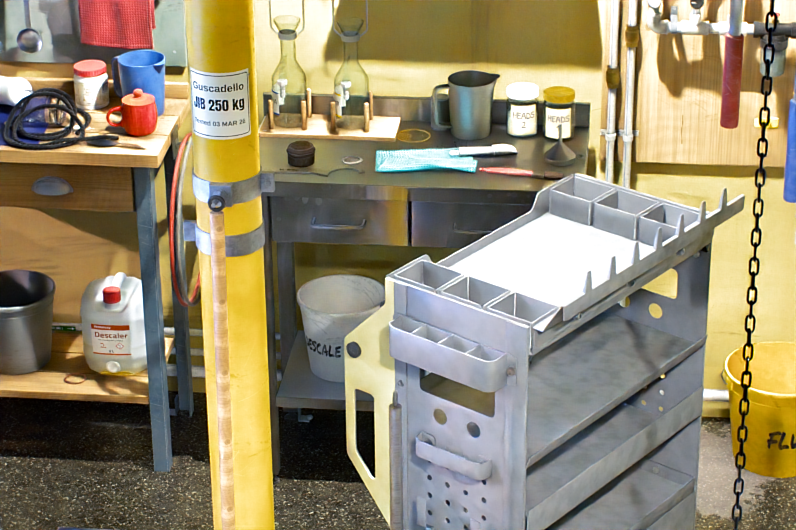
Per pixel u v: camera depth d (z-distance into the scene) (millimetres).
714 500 5395
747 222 5512
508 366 4091
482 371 4067
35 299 5669
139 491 5469
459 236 5119
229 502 3860
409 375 4284
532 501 4453
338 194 5075
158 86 5305
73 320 5875
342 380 5425
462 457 4268
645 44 5318
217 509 4001
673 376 4699
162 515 5366
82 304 5494
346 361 4384
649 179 5493
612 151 5413
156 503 5416
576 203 4566
